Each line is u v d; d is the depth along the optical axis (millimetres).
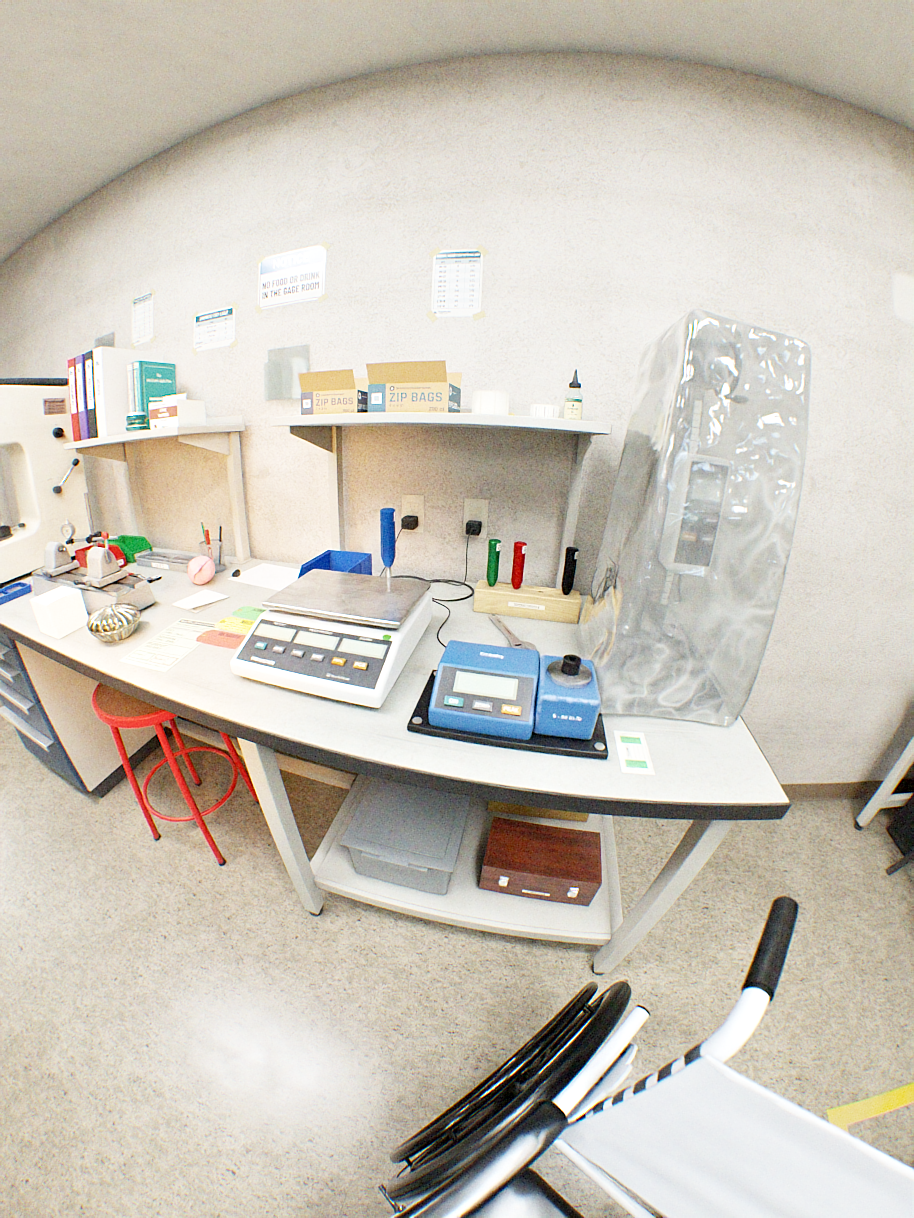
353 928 897
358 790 1215
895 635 920
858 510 851
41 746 972
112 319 1162
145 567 1210
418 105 729
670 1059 510
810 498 886
